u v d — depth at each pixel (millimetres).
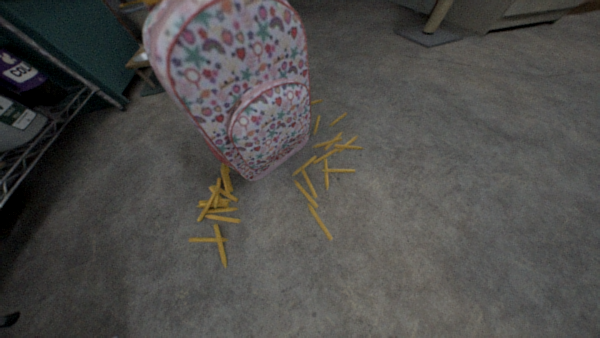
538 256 327
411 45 937
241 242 382
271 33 204
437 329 278
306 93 300
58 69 569
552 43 881
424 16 1226
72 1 599
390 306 301
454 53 856
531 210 381
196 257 368
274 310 308
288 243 375
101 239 402
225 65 192
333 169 460
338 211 411
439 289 310
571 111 563
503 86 668
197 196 458
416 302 302
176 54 154
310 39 1071
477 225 371
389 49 920
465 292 304
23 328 303
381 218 394
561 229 352
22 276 359
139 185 490
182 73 168
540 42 893
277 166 496
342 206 417
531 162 455
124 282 346
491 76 715
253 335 289
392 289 316
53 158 583
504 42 909
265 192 453
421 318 288
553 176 426
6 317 302
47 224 433
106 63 690
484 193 413
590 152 461
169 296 329
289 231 390
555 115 556
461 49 879
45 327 304
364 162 490
